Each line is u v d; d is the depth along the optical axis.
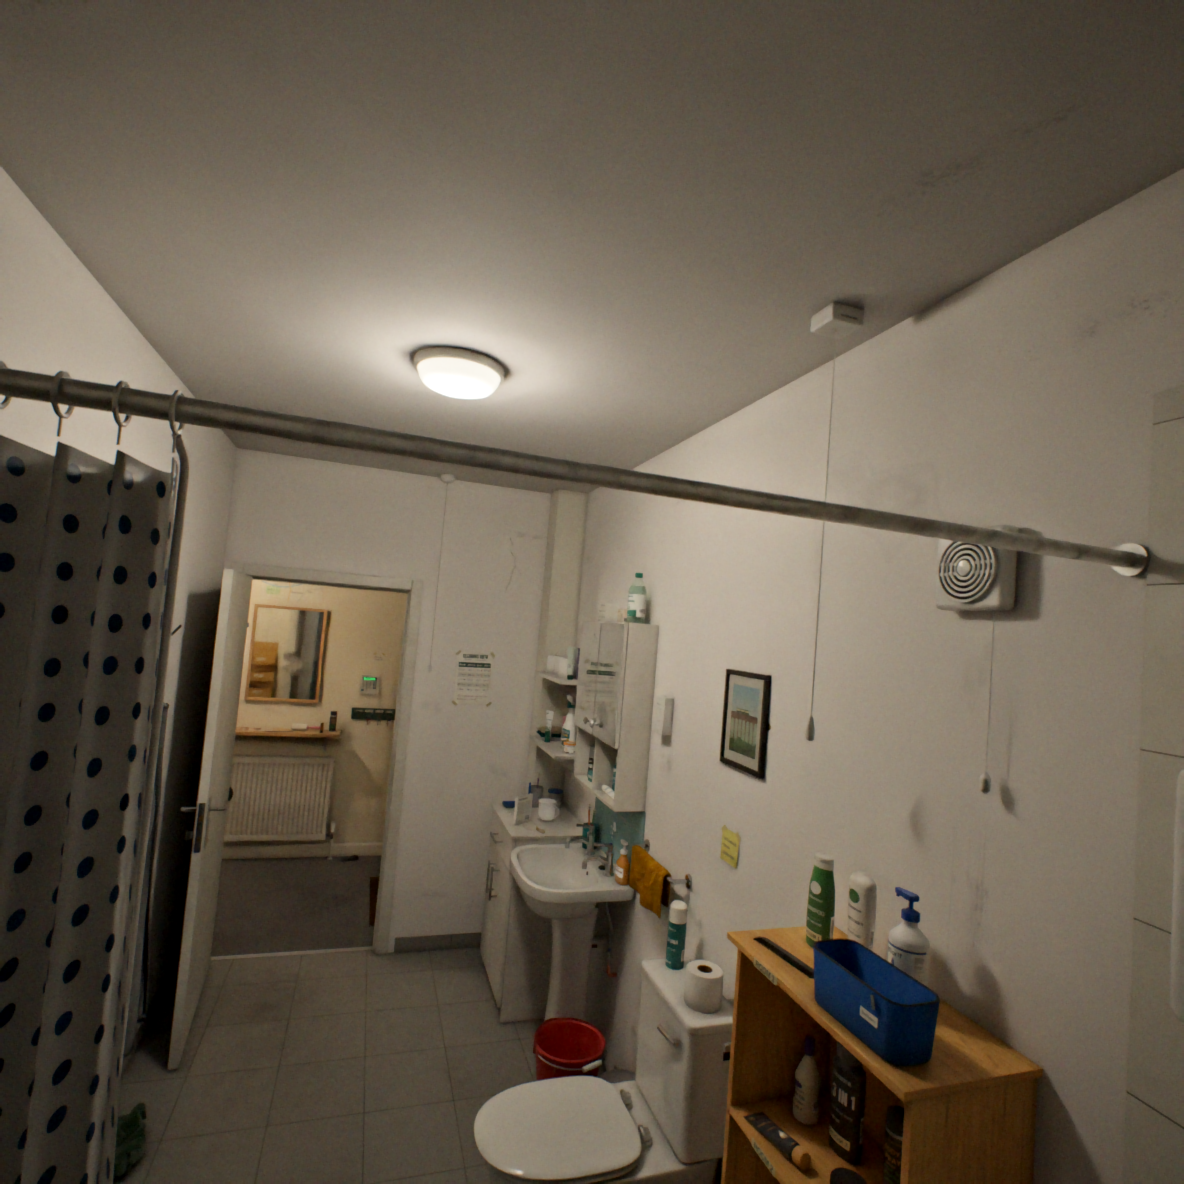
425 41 0.922
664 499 2.839
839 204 1.189
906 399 1.552
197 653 3.112
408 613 3.749
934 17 0.827
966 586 1.297
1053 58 0.869
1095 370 1.139
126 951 0.648
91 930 0.634
